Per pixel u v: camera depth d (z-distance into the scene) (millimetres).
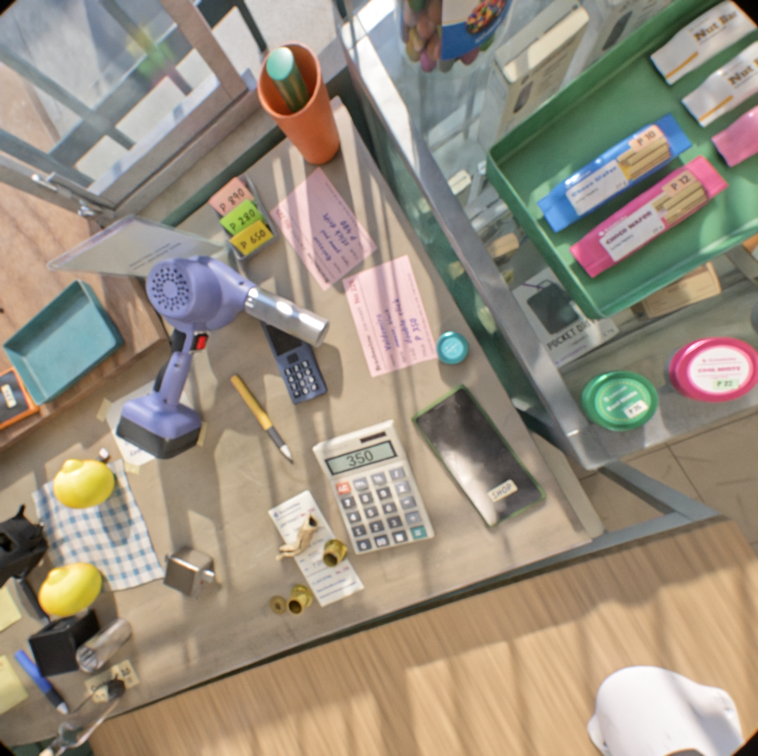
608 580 444
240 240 385
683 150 250
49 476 512
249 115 384
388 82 308
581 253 269
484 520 361
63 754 1069
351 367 391
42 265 446
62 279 440
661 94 257
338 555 390
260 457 427
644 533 450
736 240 237
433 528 382
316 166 383
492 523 357
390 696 527
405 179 764
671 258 262
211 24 344
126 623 492
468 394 354
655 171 252
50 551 519
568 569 454
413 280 366
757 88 235
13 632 551
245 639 452
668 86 256
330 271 387
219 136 389
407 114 306
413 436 380
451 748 510
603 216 270
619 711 426
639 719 405
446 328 363
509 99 386
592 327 455
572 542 350
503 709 488
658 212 247
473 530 372
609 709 438
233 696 595
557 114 270
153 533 475
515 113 418
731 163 245
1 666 556
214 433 440
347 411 396
